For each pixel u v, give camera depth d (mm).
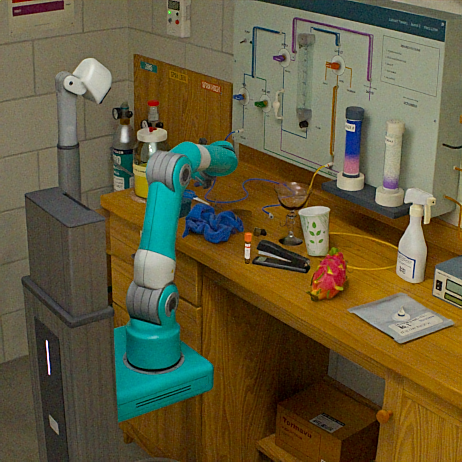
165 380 2145
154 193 2095
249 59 2729
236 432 2748
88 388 1980
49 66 3267
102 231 1889
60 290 1944
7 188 3316
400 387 1928
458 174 2331
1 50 3127
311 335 2160
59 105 2042
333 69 2461
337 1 2388
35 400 2192
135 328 2153
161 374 2161
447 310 2090
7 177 3301
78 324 1909
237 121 2841
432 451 1896
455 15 2193
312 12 2472
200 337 2532
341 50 2420
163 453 2830
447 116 2229
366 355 1966
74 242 1858
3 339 3503
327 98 2505
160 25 3246
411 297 2150
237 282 2282
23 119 3269
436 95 2200
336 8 2397
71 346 1923
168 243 2109
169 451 2806
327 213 2318
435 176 2271
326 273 2110
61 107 2040
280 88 2649
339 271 2117
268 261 2302
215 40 3017
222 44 2992
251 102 2767
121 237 2727
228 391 2668
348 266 2299
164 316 2130
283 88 2639
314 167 2611
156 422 2828
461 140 2295
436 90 2196
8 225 3366
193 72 3122
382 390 2751
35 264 2034
